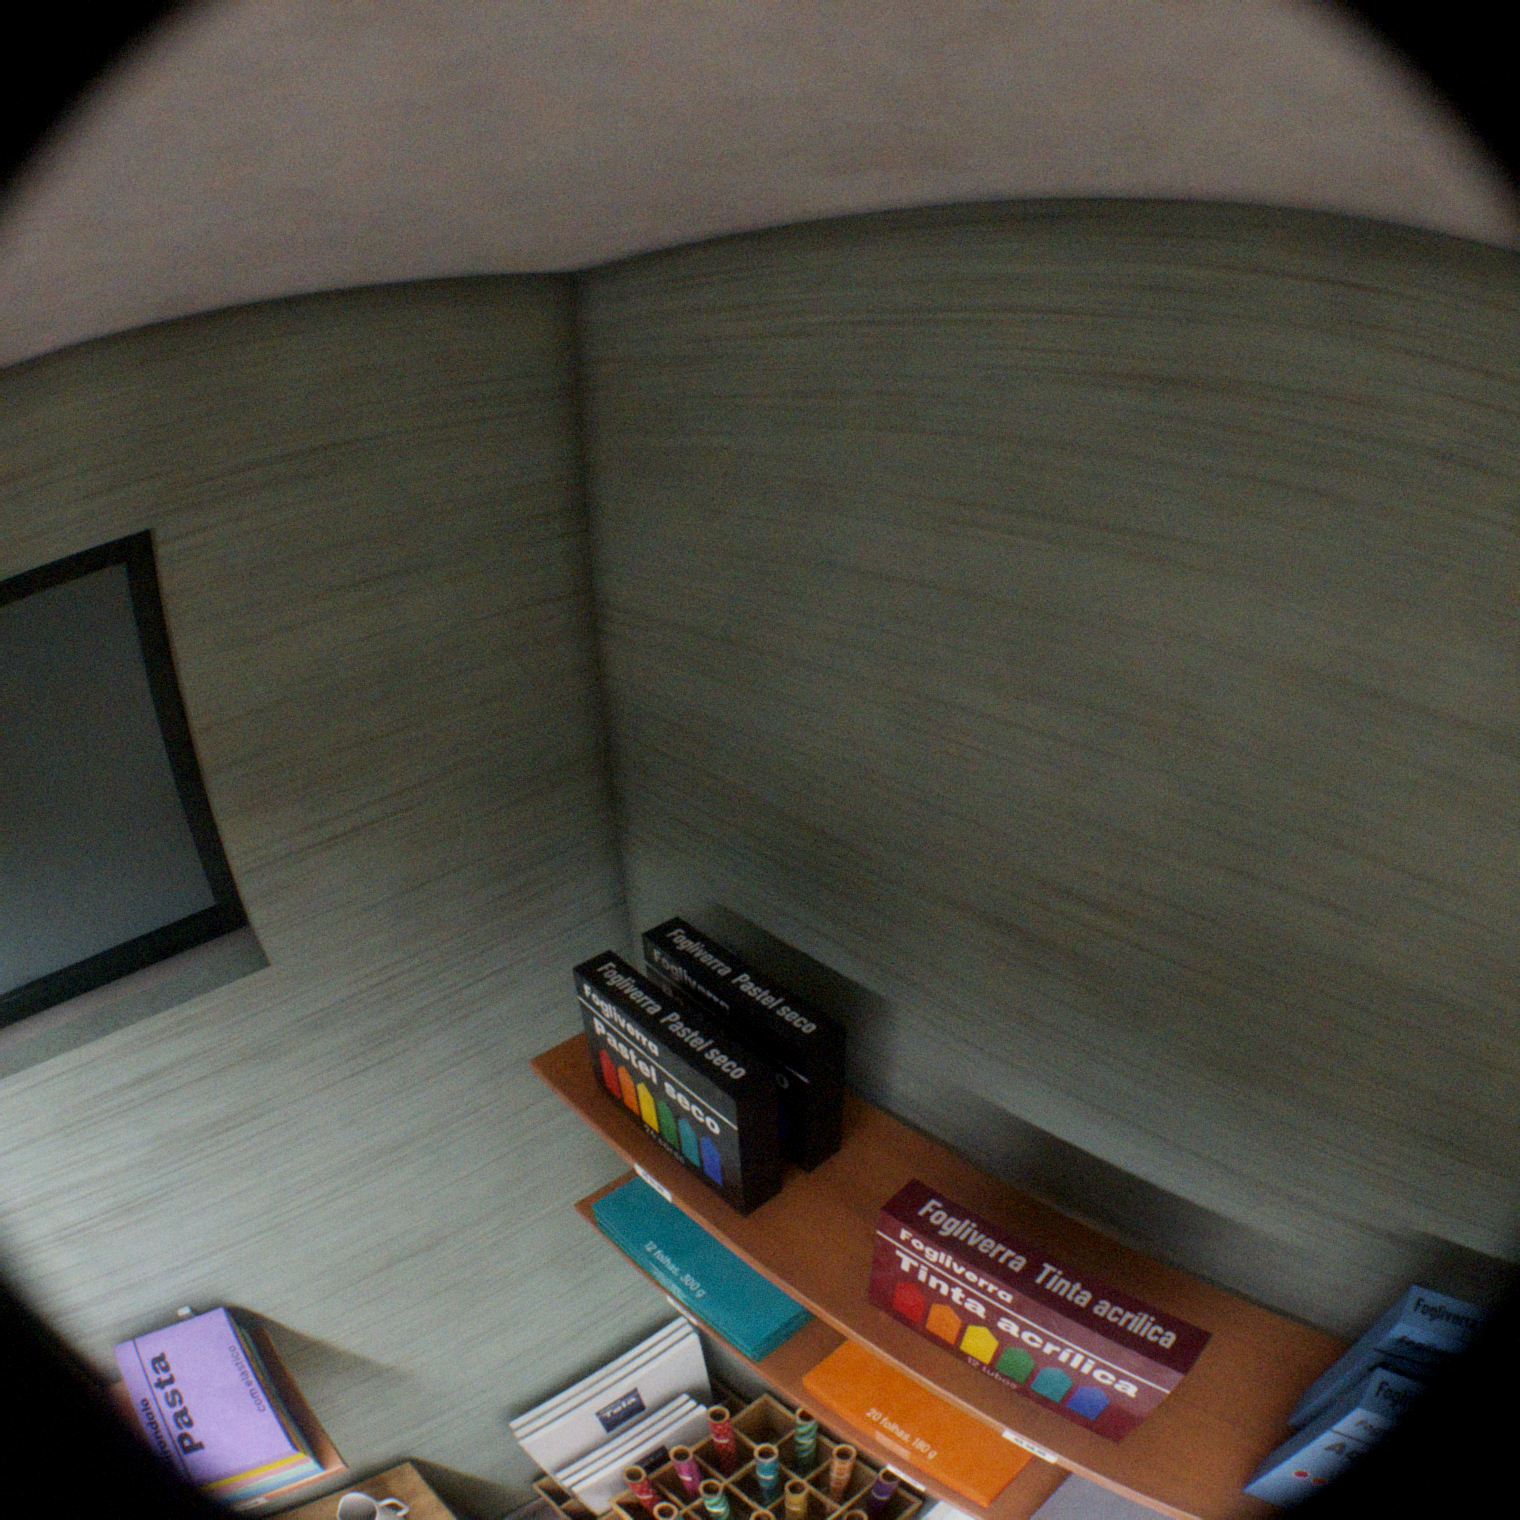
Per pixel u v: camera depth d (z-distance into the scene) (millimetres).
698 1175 831
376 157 317
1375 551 416
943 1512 985
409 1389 1129
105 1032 698
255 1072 849
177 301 517
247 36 146
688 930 945
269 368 681
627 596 994
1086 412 537
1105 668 592
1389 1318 385
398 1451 1136
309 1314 951
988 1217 763
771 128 360
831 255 641
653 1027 800
